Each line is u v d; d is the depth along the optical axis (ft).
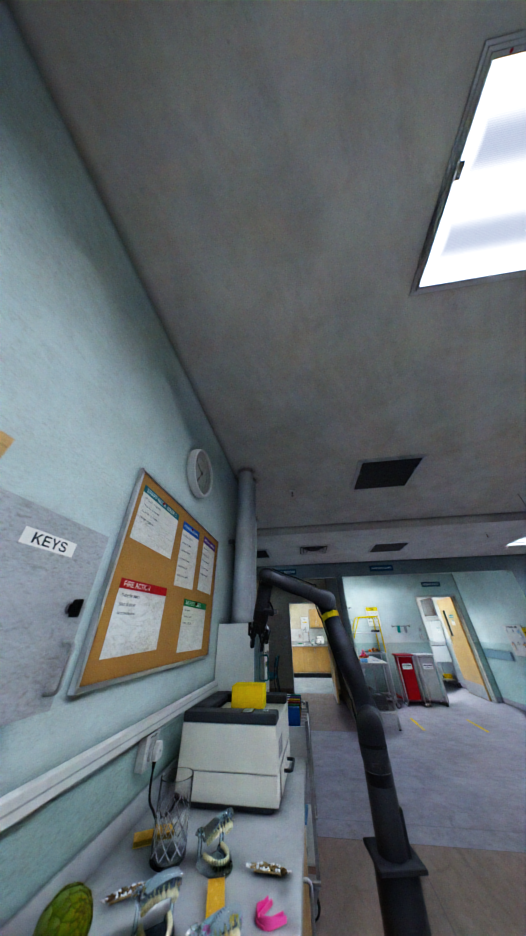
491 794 7.888
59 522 1.704
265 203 2.921
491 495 9.563
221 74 2.239
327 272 3.496
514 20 2.058
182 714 3.560
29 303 1.923
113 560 2.476
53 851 1.731
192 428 4.910
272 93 2.322
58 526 1.695
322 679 26.154
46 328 2.044
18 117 1.975
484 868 5.487
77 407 2.272
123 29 2.066
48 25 2.048
